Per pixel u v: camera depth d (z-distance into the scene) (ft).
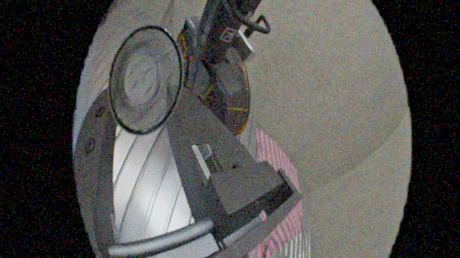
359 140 2.511
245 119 1.280
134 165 0.854
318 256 2.861
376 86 1.571
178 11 1.655
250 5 0.392
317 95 2.222
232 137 0.259
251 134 2.175
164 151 1.110
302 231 2.326
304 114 2.533
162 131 1.190
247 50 0.668
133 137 0.908
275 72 2.167
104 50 0.664
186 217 1.053
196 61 0.654
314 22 1.483
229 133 0.263
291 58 1.955
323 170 3.414
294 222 2.112
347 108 2.165
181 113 0.230
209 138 0.224
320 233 3.193
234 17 0.381
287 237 1.833
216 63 0.626
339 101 2.144
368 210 2.133
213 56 0.575
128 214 0.686
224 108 0.995
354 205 2.627
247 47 0.661
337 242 2.592
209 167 0.183
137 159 0.890
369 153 2.635
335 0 1.086
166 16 1.690
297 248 2.021
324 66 1.862
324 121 2.508
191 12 1.683
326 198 3.567
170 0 1.496
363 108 2.009
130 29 1.045
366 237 1.835
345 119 2.326
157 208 0.896
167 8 1.590
